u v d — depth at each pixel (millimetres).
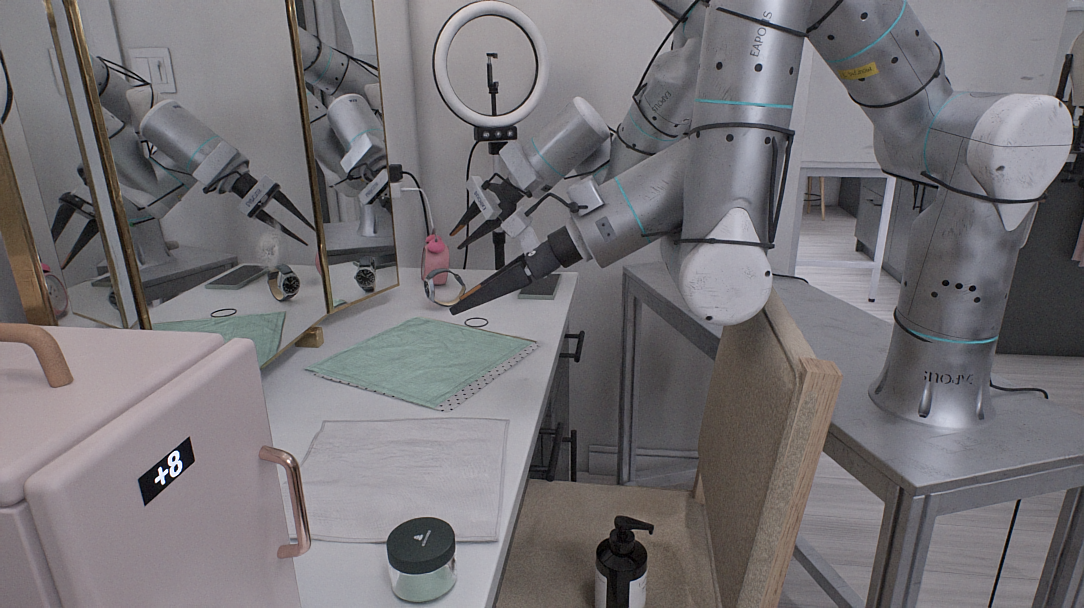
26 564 326
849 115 2136
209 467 423
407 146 1701
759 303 727
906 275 896
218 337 469
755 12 650
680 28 1022
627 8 1613
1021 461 810
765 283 719
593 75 1676
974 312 840
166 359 429
